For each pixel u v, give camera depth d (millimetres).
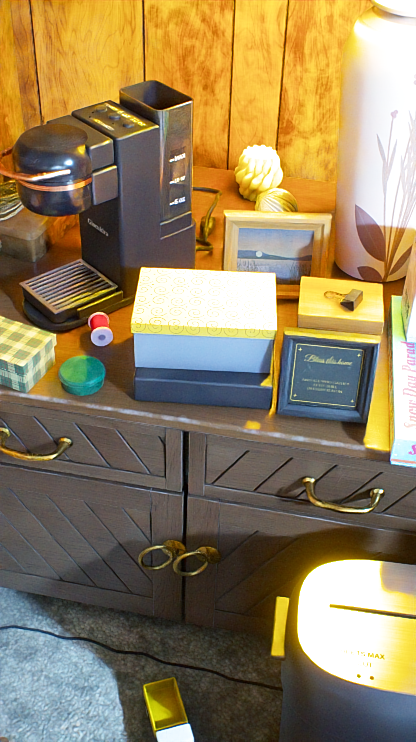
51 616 1592
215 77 1677
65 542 1447
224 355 1183
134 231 1308
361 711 1016
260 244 1370
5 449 1269
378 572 1126
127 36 1662
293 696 1072
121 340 1317
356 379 1165
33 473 1349
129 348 1303
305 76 1641
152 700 1436
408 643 1046
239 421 1186
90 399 1213
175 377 1189
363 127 1277
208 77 1680
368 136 1280
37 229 1446
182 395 1199
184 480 1320
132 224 1298
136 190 1269
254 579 1408
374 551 1309
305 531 1307
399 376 1193
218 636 1569
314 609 1080
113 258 1340
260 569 1389
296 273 1391
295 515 1290
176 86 1704
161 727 1401
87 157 1186
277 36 1605
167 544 1387
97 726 1434
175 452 1257
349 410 1182
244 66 1653
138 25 1644
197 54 1656
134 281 1363
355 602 1089
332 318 1210
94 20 1655
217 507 1313
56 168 1166
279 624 1108
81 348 1300
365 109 1258
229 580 1423
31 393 1220
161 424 1199
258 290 1218
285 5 1568
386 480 1212
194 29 1628
